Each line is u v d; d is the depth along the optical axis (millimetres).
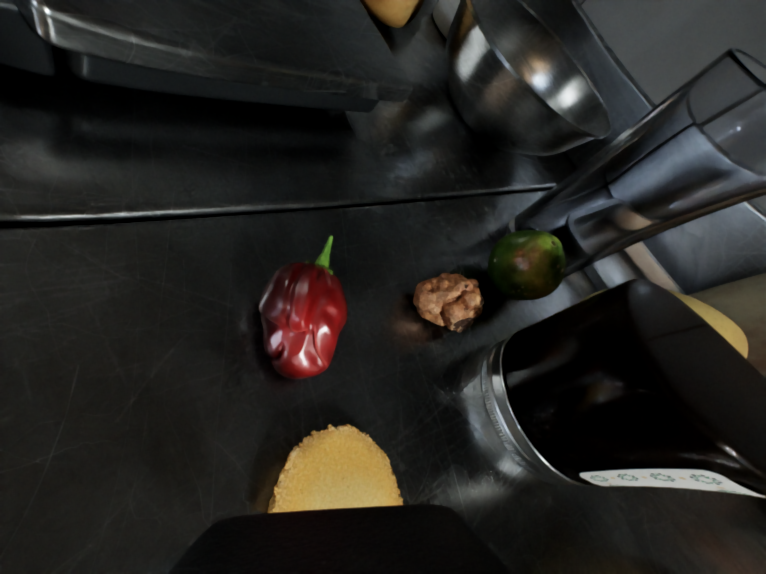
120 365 153
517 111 365
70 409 140
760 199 470
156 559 135
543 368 218
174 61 187
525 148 402
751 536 320
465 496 207
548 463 225
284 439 171
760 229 458
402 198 306
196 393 161
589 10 540
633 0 514
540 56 490
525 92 349
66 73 201
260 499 156
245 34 214
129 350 156
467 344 264
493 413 241
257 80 218
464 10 373
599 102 460
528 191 449
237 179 225
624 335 189
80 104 196
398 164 322
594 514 251
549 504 235
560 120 357
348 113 318
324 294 178
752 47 466
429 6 536
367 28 298
